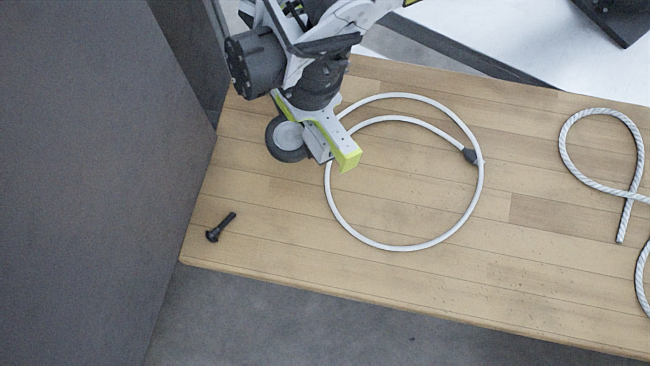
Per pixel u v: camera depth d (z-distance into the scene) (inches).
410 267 28.15
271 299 68.93
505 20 35.02
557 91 30.98
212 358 66.92
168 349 67.27
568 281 27.88
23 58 13.61
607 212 28.91
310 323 68.03
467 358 66.67
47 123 15.11
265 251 28.46
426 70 31.43
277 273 28.12
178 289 69.39
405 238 28.60
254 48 20.81
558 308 27.49
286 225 28.85
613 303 27.54
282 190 29.41
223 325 68.05
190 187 27.25
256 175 29.67
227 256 28.40
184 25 28.10
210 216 29.03
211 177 29.66
